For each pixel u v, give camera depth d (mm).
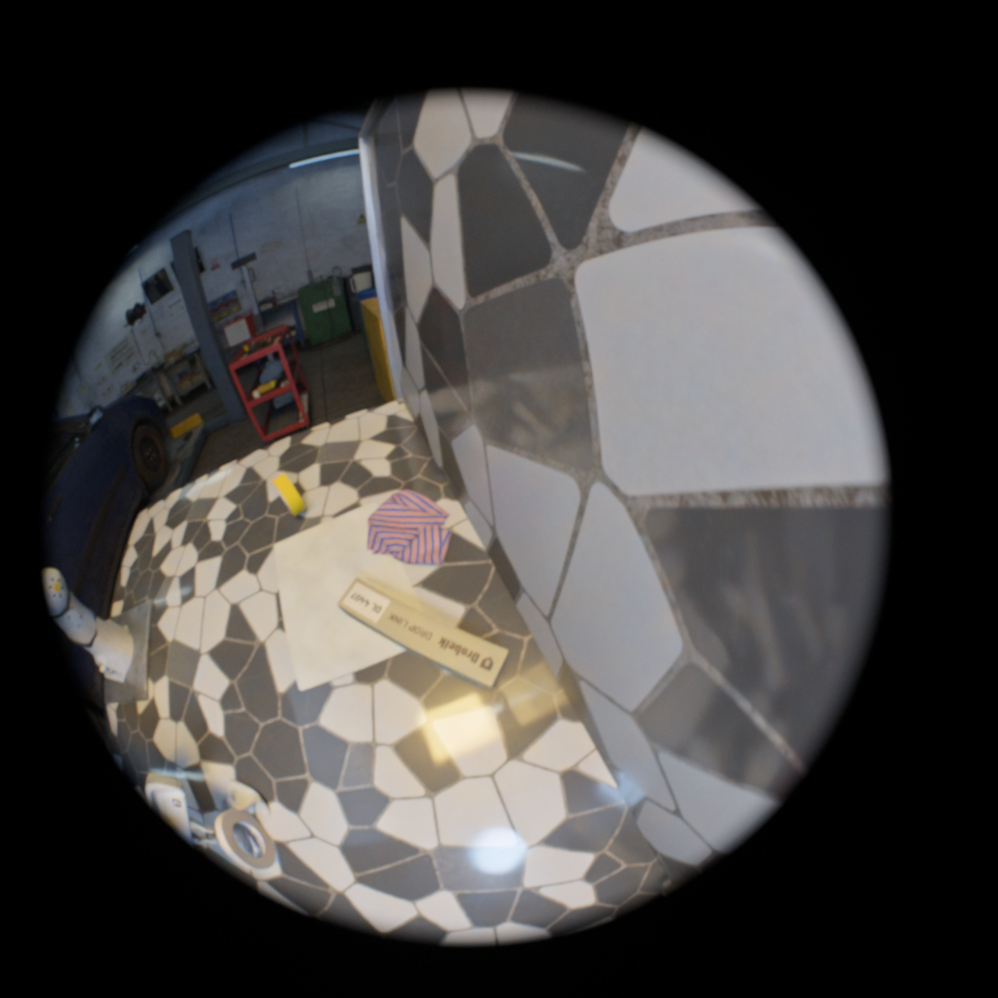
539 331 227
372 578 617
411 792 356
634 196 81
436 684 482
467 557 647
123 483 1260
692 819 151
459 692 472
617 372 170
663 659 204
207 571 633
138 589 580
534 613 486
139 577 609
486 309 290
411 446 896
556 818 311
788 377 67
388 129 226
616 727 306
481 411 416
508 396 326
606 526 242
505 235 197
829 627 63
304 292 3398
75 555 653
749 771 99
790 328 55
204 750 341
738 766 112
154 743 303
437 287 385
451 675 492
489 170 154
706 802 137
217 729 382
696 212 60
